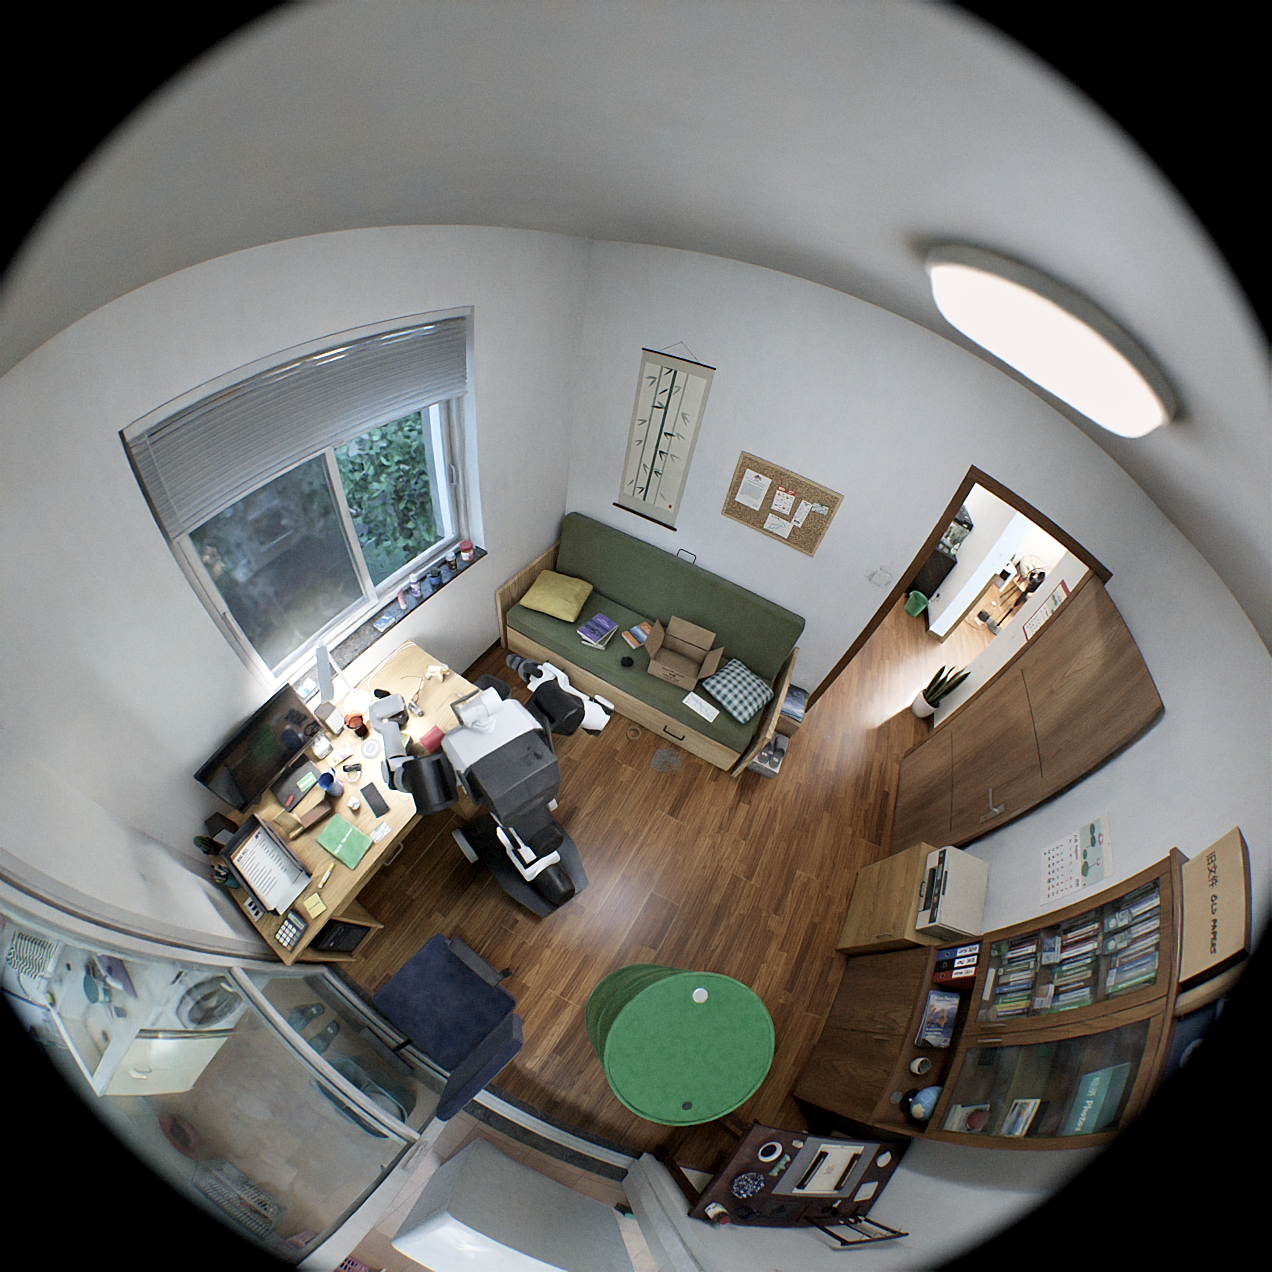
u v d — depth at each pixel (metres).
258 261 0.570
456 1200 0.432
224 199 0.163
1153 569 0.920
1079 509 1.194
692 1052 0.921
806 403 1.748
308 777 1.447
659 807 2.394
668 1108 0.771
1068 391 0.251
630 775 2.513
